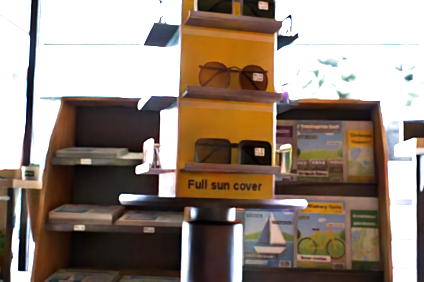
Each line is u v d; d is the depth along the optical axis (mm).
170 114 1031
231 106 990
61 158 2591
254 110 1000
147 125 2873
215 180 973
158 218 2536
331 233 2511
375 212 2518
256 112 1000
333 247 2493
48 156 2561
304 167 2647
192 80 976
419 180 2664
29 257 2947
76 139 2903
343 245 2492
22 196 2939
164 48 1131
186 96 956
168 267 2803
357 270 2406
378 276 2396
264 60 1011
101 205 2698
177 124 965
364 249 2479
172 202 902
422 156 2628
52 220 2526
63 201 2744
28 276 2547
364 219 2514
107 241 2843
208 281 995
